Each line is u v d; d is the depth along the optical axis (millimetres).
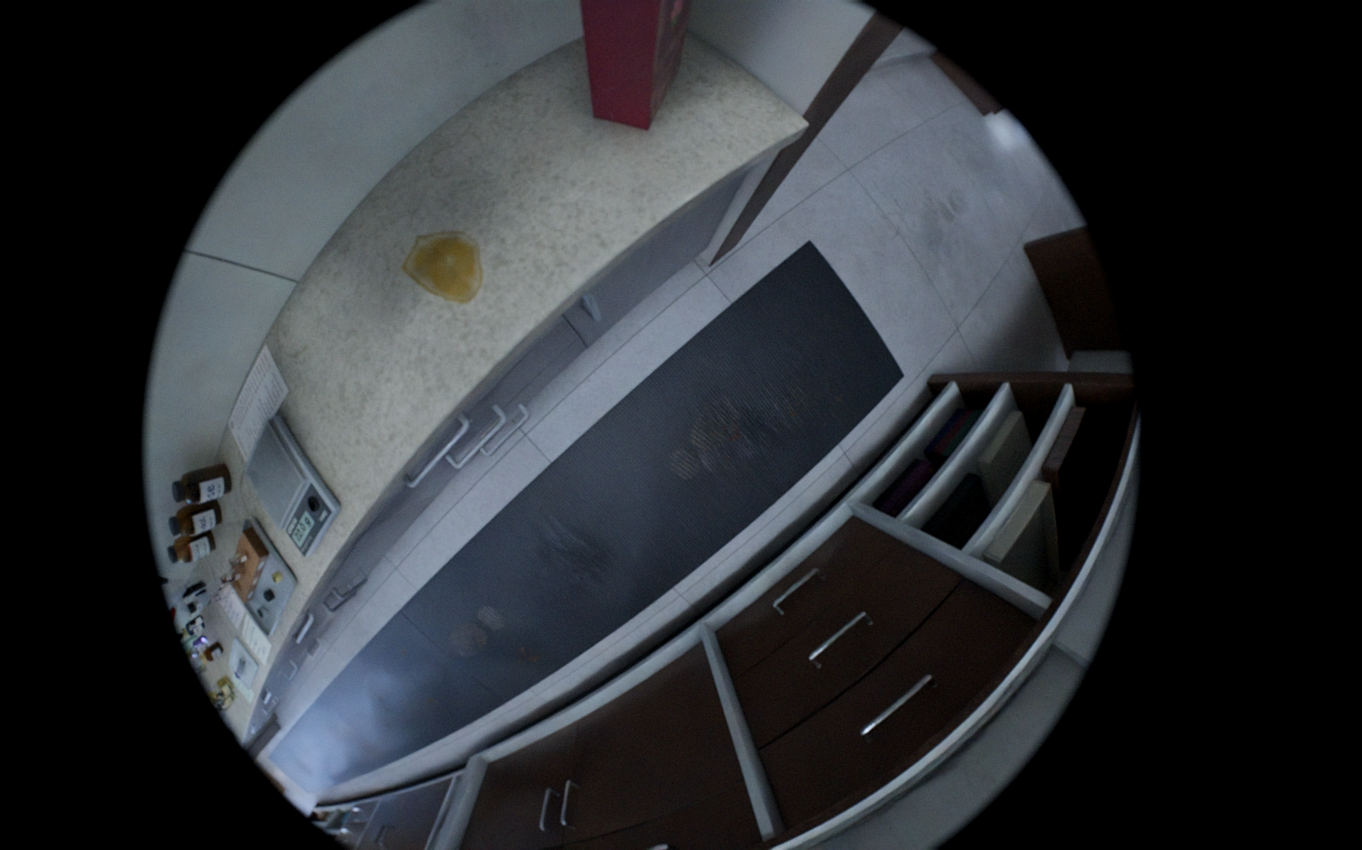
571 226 283
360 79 136
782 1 141
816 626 583
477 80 229
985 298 794
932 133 698
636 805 467
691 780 461
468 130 260
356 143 197
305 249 248
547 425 815
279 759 1084
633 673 801
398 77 163
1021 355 826
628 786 521
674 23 160
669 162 276
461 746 977
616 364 800
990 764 180
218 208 113
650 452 829
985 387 626
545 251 286
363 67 126
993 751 191
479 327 294
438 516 840
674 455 832
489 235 281
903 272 781
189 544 254
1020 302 797
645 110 240
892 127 701
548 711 947
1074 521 413
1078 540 397
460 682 919
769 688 540
